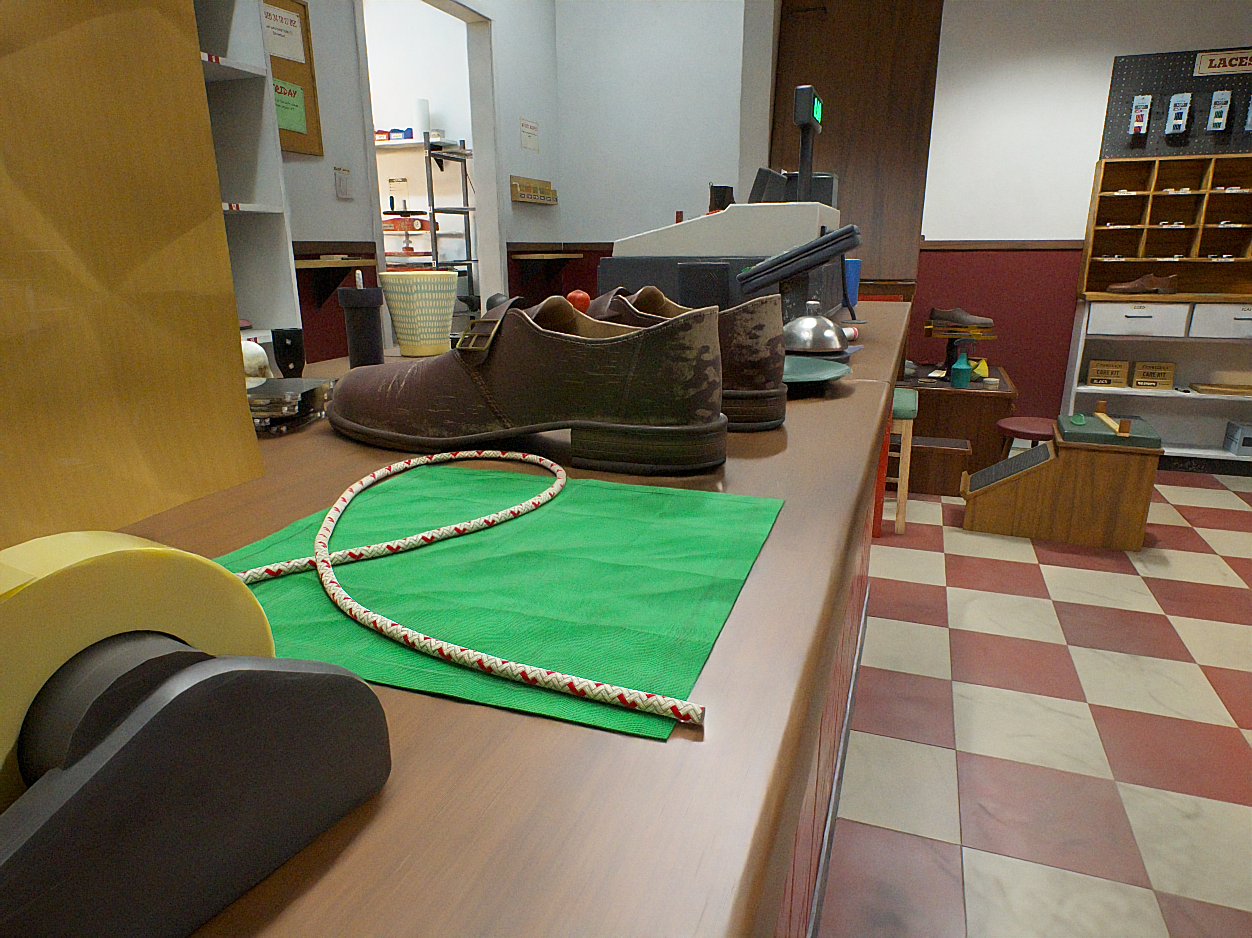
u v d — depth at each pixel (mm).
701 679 236
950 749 1695
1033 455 2957
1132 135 3617
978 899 1307
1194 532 2961
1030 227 3885
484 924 151
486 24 3772
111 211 358
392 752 202
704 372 432
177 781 140
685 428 434
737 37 4110
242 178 2212
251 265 2282
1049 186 3812
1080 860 1389
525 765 197
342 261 2686
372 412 505
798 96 1208
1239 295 3515
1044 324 3976
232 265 2305
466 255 4918
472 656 238
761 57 2617
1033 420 3249
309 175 2776
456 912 154
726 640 259
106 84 351
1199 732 1750
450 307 929
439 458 469
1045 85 3711
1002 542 2870
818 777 900
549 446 511
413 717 217
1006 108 3788
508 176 4078
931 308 3895
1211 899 1303
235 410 428
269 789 157
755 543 339
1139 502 2729
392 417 498
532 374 458
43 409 334
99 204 352
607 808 182
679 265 1235
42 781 128
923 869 1370
